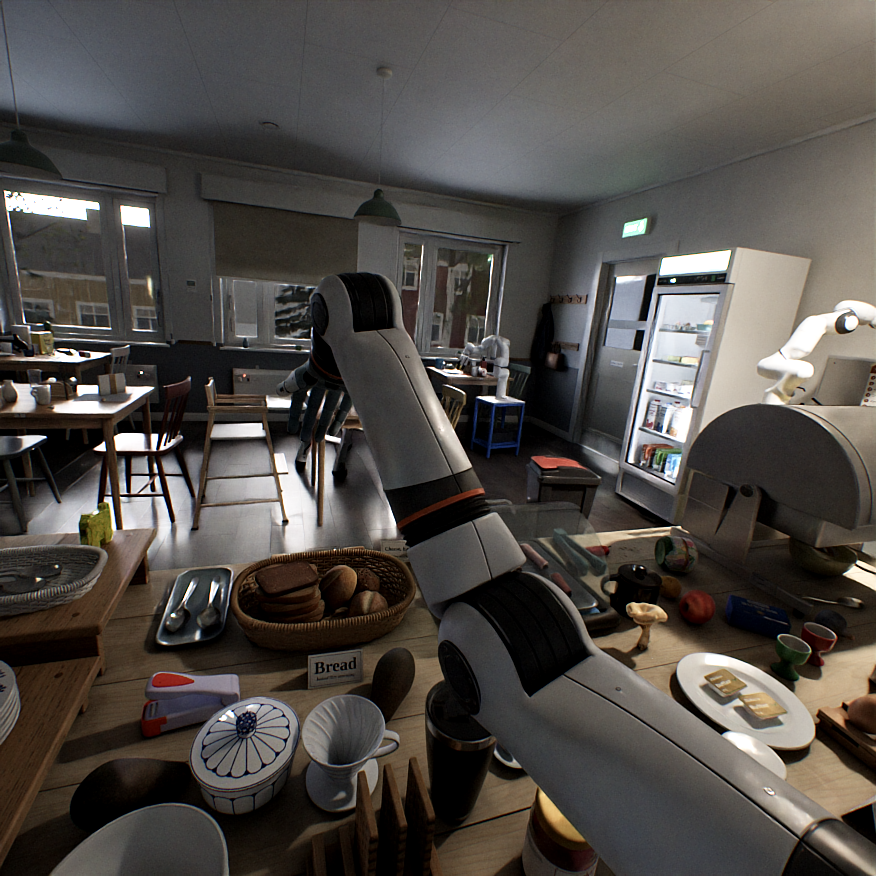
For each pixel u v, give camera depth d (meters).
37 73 2.993
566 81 2.572
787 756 0.654
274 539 2.684
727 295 2.818
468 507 0.338
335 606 0.870
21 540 0.850
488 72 2.544
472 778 0.499
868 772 0.639
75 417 2.293
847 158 2.791
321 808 0.531
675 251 4.001
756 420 1.094
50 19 2.372
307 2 2.078
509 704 0.271
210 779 0.489
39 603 0.663
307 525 2.886
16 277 4.419
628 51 2.251
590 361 5.211
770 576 1.153
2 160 2.136
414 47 2.362
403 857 0.419
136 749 0.590
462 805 0.518
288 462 4.005
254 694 0.686
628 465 3.617
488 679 0.278
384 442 0.357
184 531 2.693
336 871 0.469
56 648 0.666
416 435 0.350
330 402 0.595
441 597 0.316
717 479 1.223
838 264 2.840
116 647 0.755
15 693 0.539
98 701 0.654
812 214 2.977
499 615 0.293
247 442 4.477
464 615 0.302
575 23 2.075
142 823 0.434
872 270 2.676
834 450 0.940
